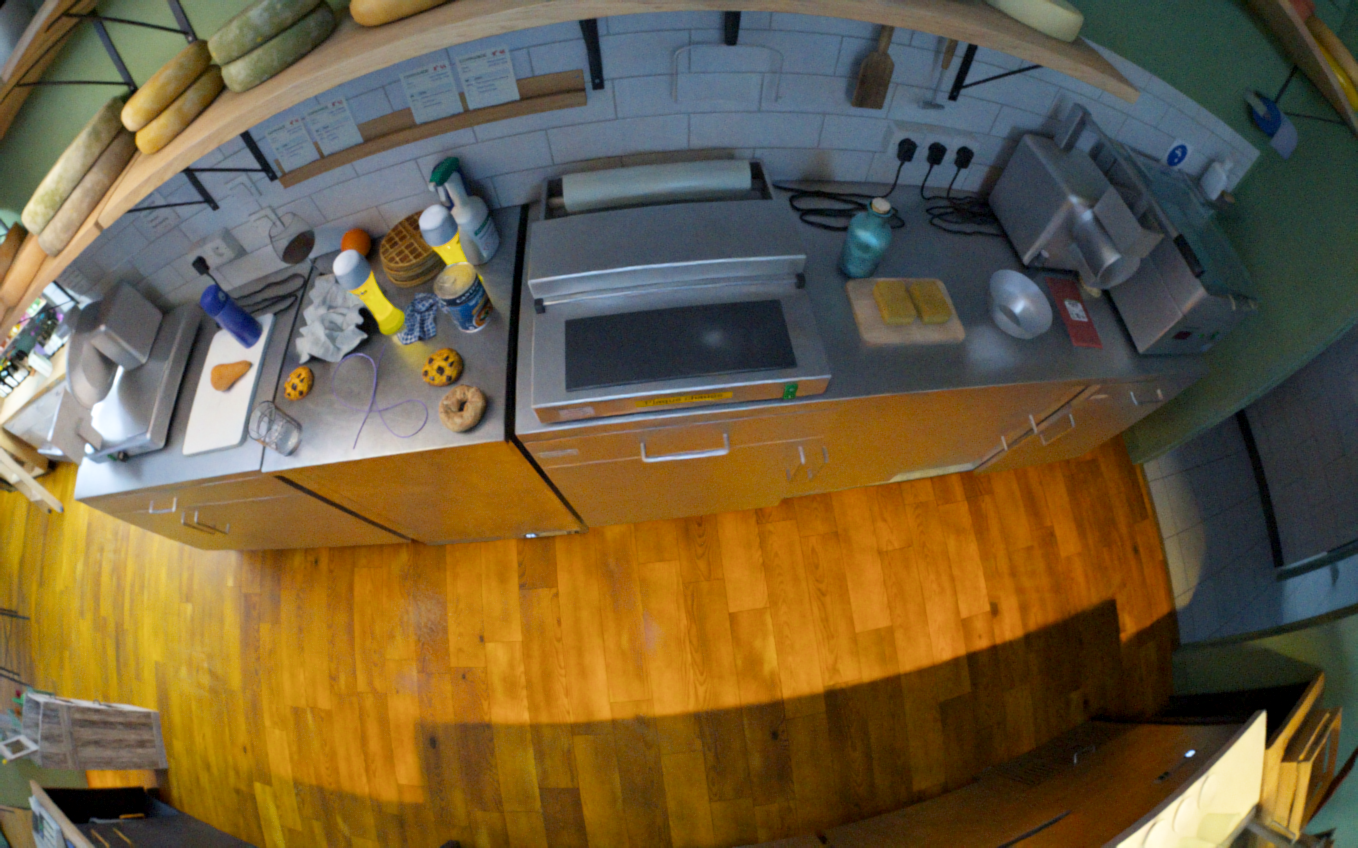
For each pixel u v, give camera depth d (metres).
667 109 0.880
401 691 1.468
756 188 1.017
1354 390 0.842
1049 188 0.833
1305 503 1.292
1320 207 0.477
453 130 0.805
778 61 0.784
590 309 0.856
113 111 0.310
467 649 1.538
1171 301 0.779
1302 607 1.387
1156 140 0.810
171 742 1.230
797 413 0.916
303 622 1.533
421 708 1.451
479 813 1.322
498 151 0.908
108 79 0.287
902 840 1.006
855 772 1.391
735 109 0.893
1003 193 1.000
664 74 0.799
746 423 0.931
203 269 0.844
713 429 0.939
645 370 0.801
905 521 1.708
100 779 0.974
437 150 0.864
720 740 1.445
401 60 0.401
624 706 1.485
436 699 1.467
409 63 0.655
